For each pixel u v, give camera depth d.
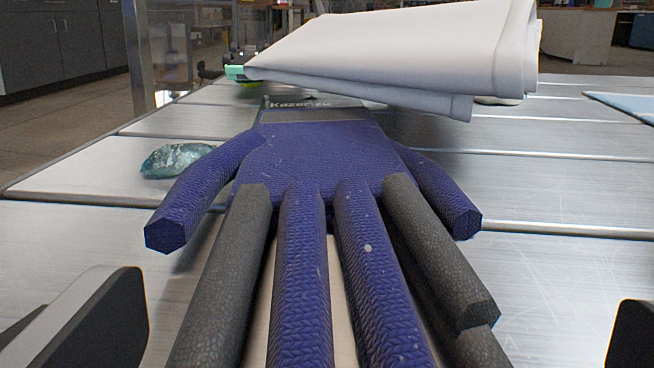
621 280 0.103
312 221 0.096
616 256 0.113
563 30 4.529
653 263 0.111
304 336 0.063
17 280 0.097
